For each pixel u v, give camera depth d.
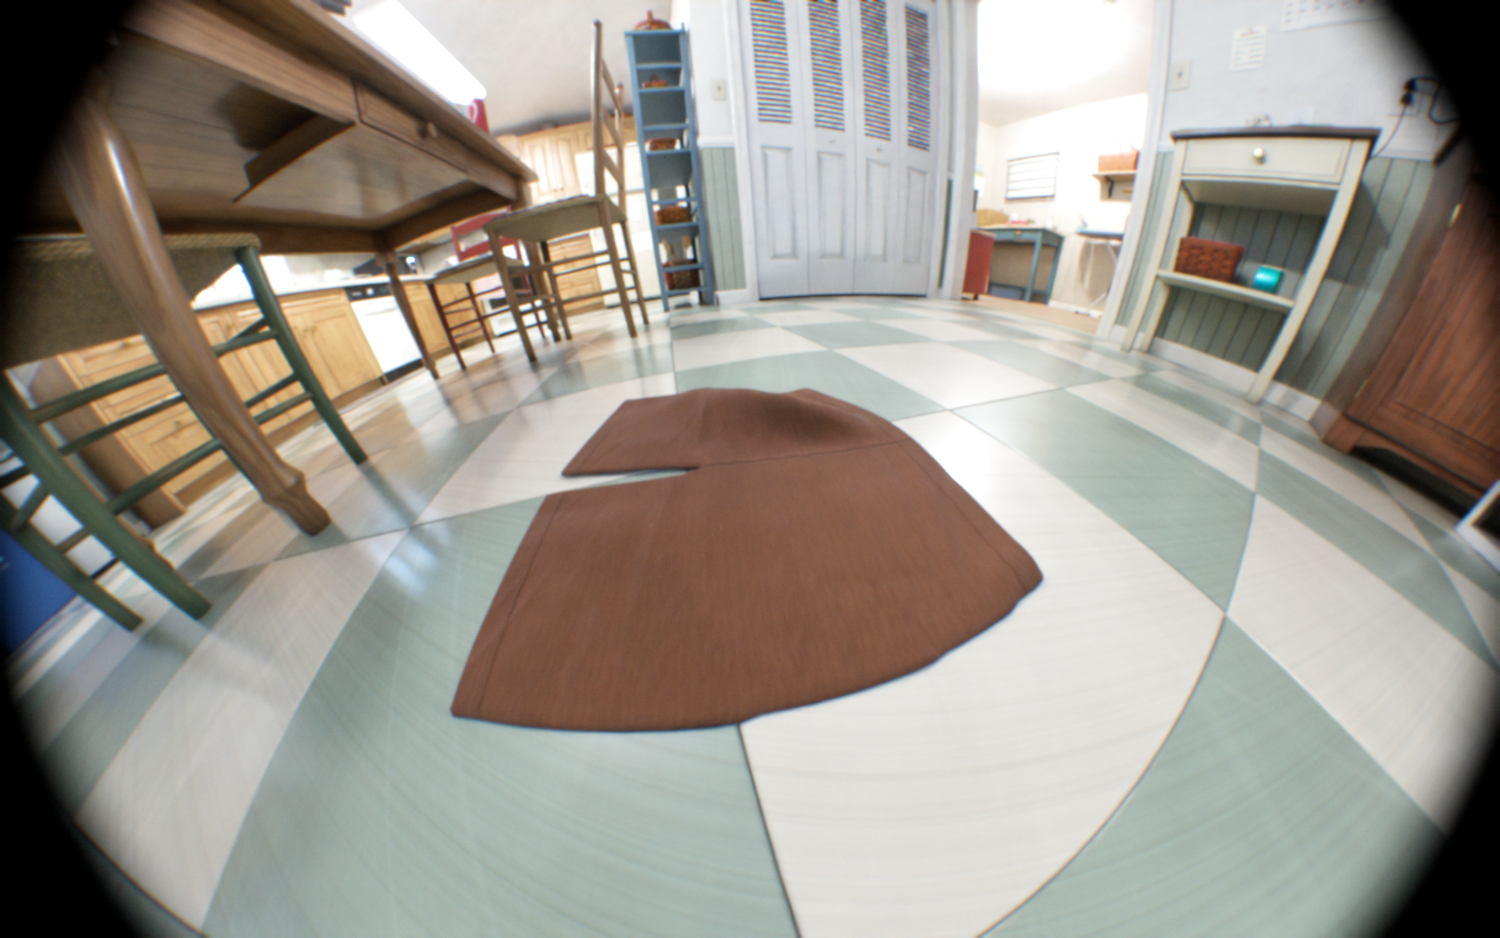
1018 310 1.536
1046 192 2.089
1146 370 0.510
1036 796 0.058
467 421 0.431
